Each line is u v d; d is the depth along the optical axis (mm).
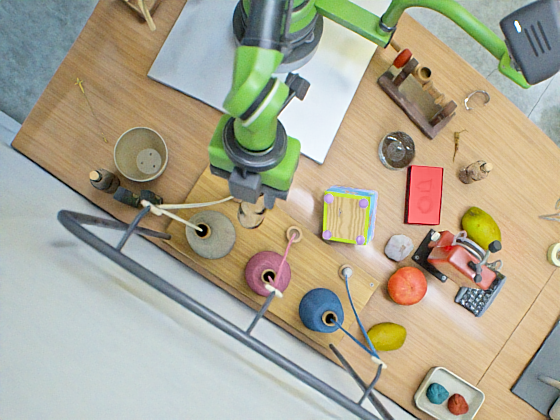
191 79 809
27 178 610
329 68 849
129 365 273
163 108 823
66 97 784
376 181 917
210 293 762
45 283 299
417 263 957
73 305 300
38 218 448
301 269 901
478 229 921
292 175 485
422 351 996
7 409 154
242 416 317
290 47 379
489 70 1774
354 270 920
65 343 240
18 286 261
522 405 1064
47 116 783
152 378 277
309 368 698
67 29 1477
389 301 963
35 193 553
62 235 455
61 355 225
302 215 901
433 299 981
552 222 1001
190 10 784
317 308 789
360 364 975
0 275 255
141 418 223
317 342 932
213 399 311
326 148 873
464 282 825
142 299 437
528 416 1072
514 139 954
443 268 828
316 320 790
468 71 913
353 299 930
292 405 430
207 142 848
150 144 817
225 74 818
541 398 1054
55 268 344
